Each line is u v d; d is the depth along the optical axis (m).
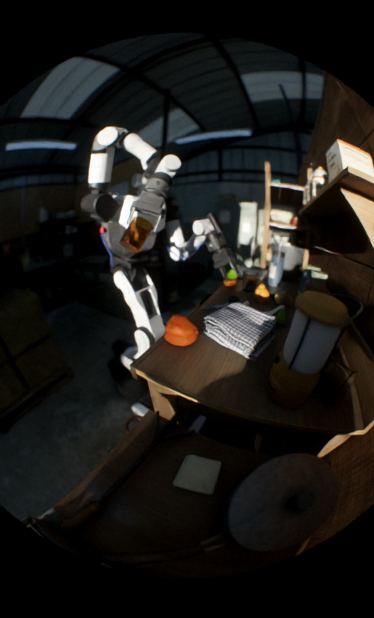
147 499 0.144
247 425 0.305
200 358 0.405
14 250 1.852
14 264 1.926
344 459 0.145
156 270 2.340
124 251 0.729
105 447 0.763
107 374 1.380
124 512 0.109
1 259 1.638
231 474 0.191
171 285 2.903
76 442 0.734
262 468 0.139
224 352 0.425
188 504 0.140
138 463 0.195
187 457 0.219
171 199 0.824
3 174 0.980
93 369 1.412
